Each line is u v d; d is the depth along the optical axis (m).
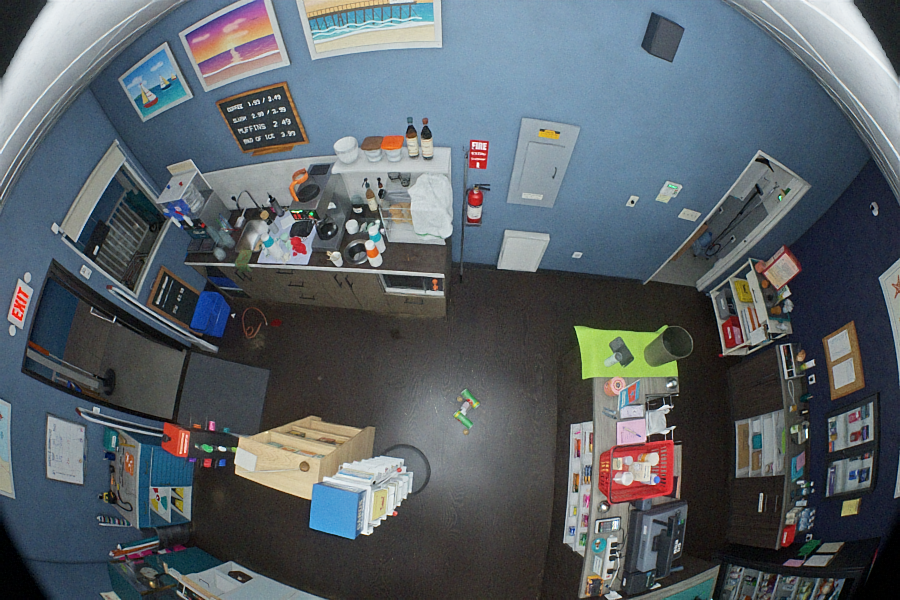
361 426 2.509
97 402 1.349
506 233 2.539
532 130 1.627
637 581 1.076
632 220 2.211
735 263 2.400
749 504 1.614
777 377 1.743
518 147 1.759
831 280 1.282
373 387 2.657
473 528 2.136
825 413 1.169
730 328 2.521
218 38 0.963
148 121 1.341
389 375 2.704
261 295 2.798
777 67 0.649
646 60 1.055
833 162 0.848
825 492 0.765
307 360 2.755
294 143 1.786
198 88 1.247
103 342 2.908
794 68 0.562
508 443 2.445
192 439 1.149
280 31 1.042
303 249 2.162
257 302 3.018
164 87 1.124
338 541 2.054
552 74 1.286
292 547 1.986
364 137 1.787
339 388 2.649
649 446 1.439
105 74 0.755
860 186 0.705
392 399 2.614
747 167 1.383
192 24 0.817
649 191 1.894
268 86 1.350
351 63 1.299
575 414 2.035
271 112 1.534
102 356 2.804
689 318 2.888
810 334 1.564
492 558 2.010
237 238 2.285
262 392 2.601
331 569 1.925
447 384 2.670
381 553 2.026
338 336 2.858
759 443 1.818
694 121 1.273
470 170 2.005
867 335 0.760
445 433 2.490
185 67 1.068
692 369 2.639
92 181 1.174
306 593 1.699
